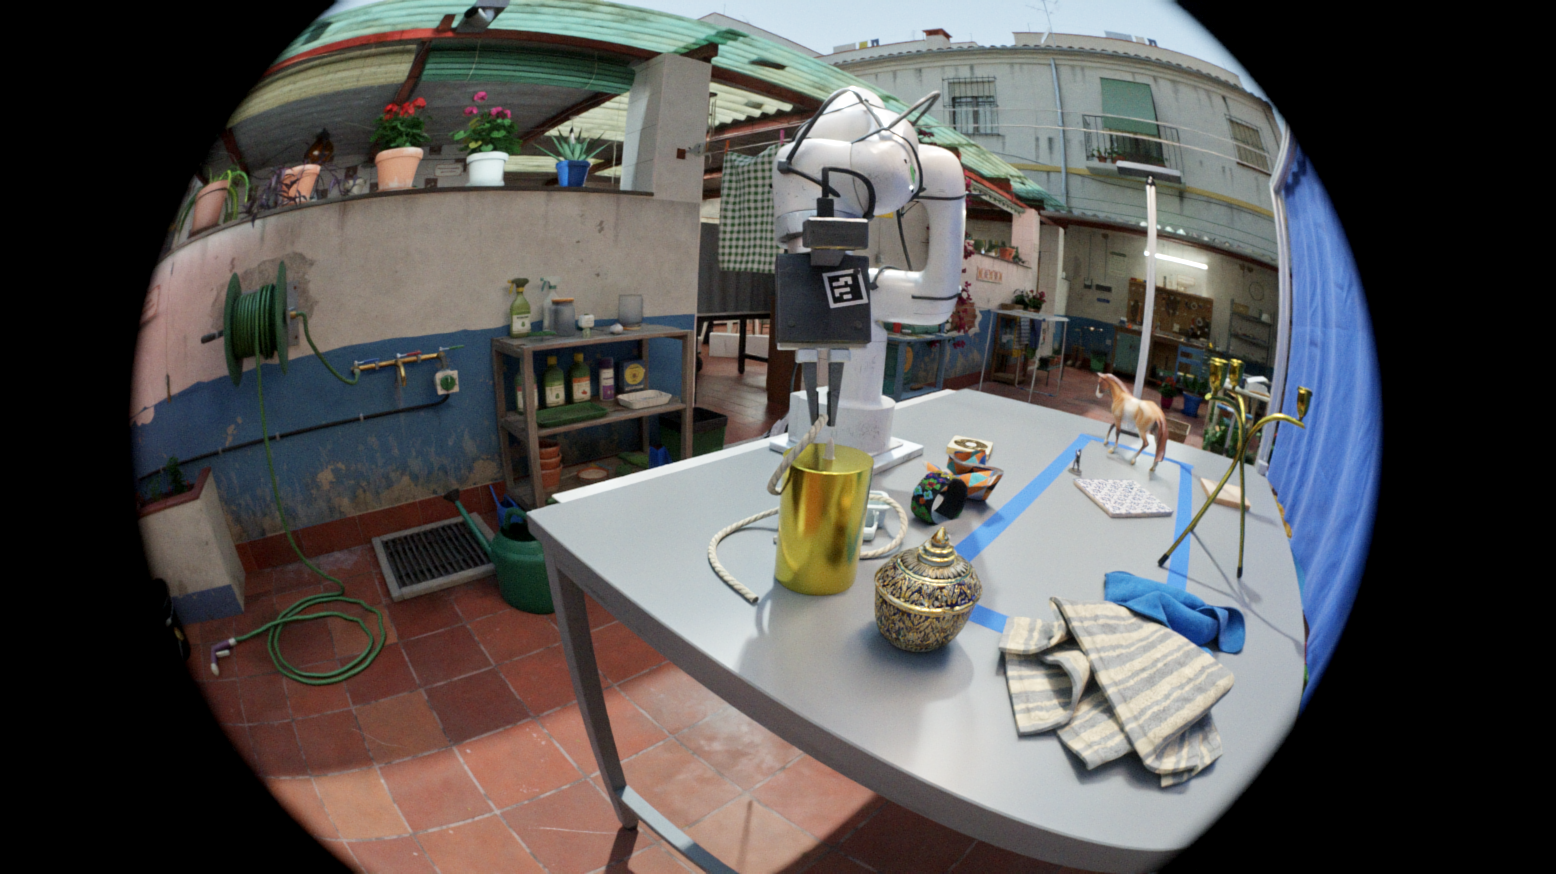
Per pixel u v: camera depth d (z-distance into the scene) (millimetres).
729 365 5801
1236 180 4780
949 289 675
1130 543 537
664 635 415
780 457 802
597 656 1407
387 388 1752
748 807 921
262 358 1304
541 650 1398
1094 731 251
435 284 1783
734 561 513
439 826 683
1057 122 6960
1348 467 277
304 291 1376
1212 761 175
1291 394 643
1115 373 7512
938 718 307
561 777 946
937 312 702
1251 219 4840
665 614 423
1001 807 219
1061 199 7458
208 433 1142
